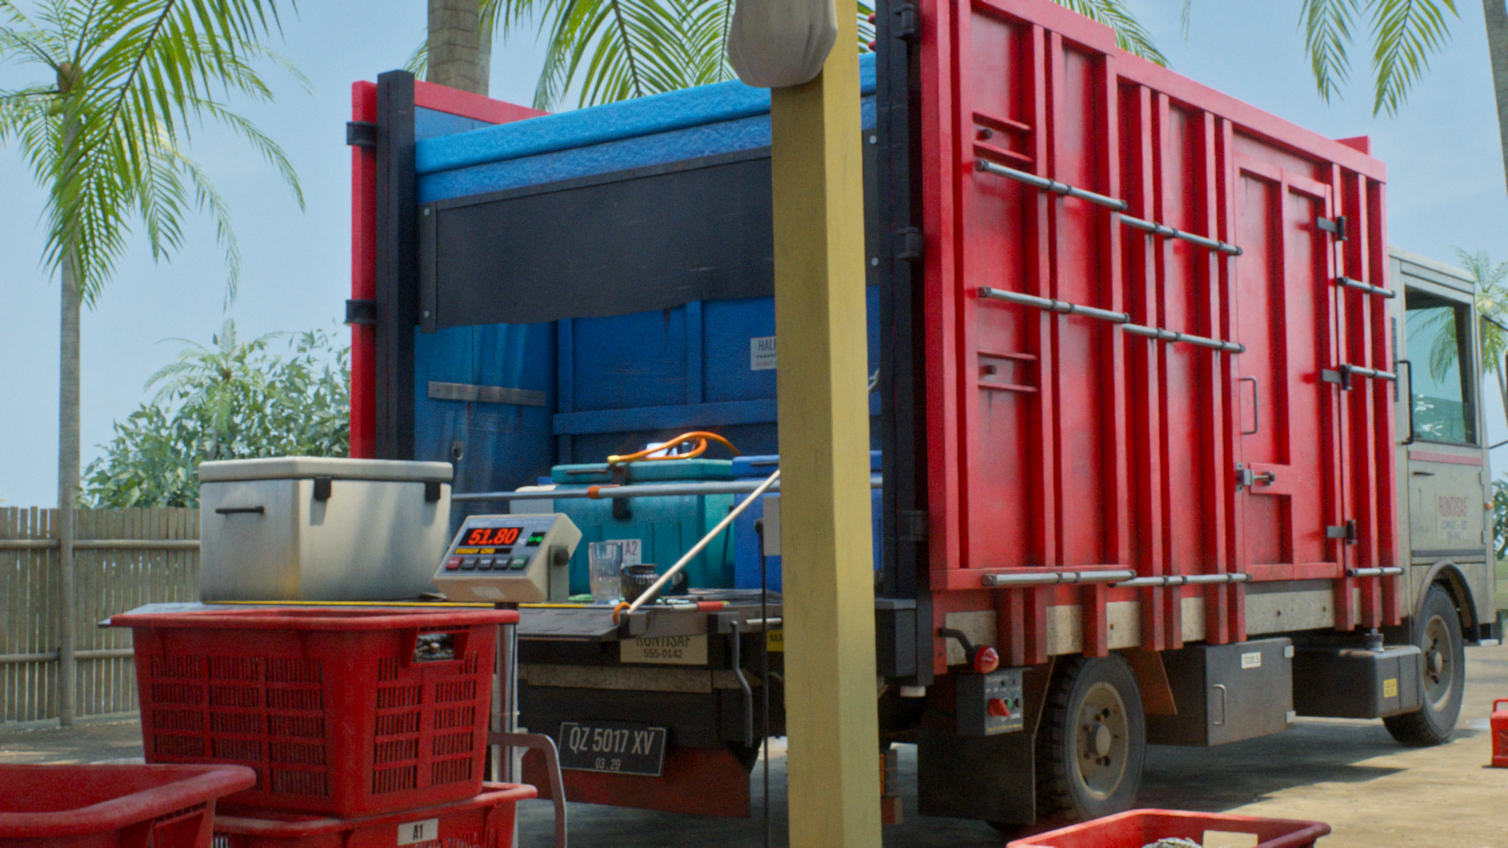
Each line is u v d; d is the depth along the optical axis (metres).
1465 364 9.141
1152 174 6.165
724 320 6.251
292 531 5.185
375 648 3.146
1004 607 5.280
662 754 5.322
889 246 4.996
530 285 5.849
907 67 4.991
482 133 6.012
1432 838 5.768
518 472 6.530
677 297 5.498
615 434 6.506
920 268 4.988
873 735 2.783
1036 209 5.291
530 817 6.465
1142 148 6.048
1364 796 6.752
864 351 2.815
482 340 6.428
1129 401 5.998
